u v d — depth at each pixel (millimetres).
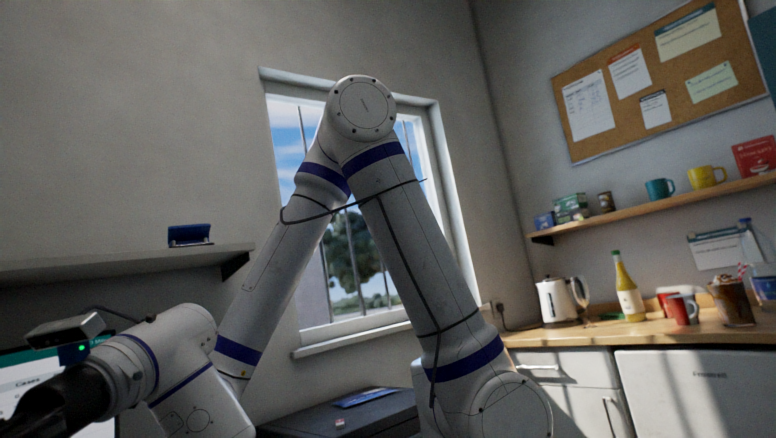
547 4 2474
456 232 2367
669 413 1527
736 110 1862
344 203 998
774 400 1341
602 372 1696
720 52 1890
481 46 2821
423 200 860
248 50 1802
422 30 2517
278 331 1589
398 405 1359
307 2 2053
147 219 1427
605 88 2232
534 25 2537
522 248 2582
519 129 2622
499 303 2328
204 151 1590
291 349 1602
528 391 796
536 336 1956
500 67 2715
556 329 2066
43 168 1306
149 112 1513
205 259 1338
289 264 903
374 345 1814
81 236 1315
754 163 1725
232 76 1730
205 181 1566
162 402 672
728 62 1870
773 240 1791
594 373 1719
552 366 1813
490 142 2652
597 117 2264
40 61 1373
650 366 1563
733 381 1398
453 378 795
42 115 1338
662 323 1734
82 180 1351
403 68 2342
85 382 582
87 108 1408
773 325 1414
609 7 2225
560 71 2407
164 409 672
